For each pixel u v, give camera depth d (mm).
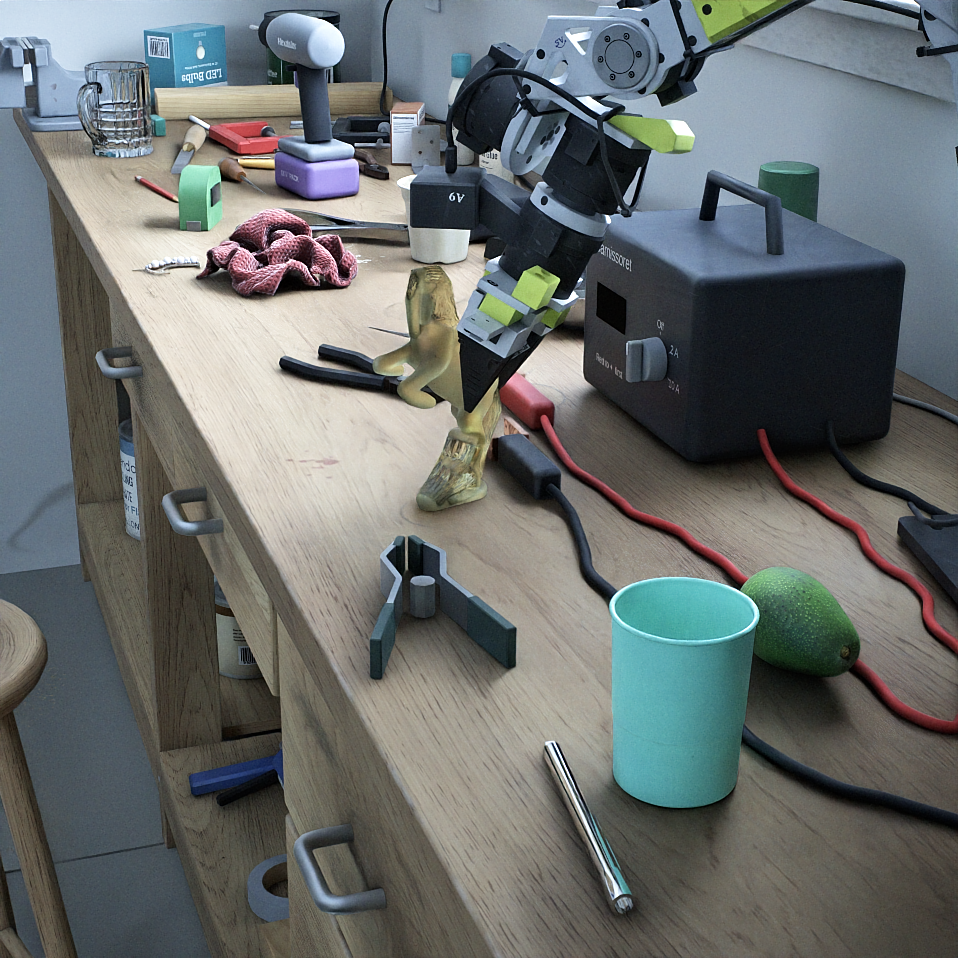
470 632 1040
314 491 1260
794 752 919
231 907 2006
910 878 812
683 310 1271
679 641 824
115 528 3044
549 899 794
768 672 1003
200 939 2205
